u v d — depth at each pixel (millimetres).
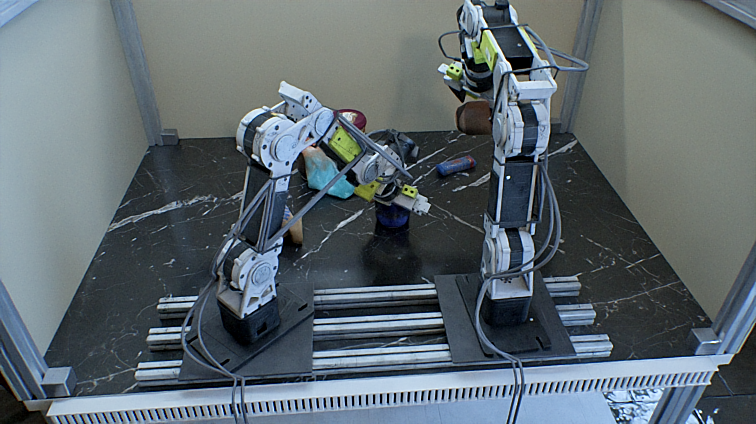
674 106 1240
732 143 1062
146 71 1569
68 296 1149
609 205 1469
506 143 907
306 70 1625
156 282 1210
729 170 1073
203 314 1089
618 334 1113
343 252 1300
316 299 1135
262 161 874
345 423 1535
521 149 902
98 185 1314
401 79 1668
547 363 1053
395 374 1027
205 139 1714
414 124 1760
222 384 1004
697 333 1071
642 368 1051
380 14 1550
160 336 1051
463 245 1327
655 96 1312
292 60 1604
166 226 1367
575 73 1665
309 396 990
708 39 1118
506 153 910
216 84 1625
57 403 971
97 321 1118
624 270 1266
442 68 1246
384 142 1237
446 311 1106
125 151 1489
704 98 1138
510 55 913
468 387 1013
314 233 1355
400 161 1153
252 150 875
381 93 1689
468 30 1036
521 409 1579
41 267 1051
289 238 1338
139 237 1332
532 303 1127
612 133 1525
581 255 1305
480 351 1027
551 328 1074
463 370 1037
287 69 1618
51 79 1117
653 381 1062
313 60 1610
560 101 1760
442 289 1155
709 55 1117
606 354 1063
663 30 1269
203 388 996
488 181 1552
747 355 2051
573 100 1727
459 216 1419
